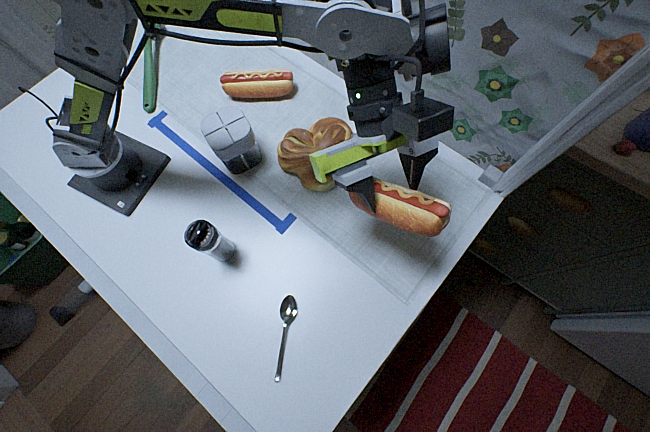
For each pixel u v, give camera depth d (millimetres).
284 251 583
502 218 1038
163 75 718
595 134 645
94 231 607
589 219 808
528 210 926
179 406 1319
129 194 612
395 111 312
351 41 294
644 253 787
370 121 366
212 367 525
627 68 324
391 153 637
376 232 587
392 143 372
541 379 1306
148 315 554
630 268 855
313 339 534
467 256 1477
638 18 314
